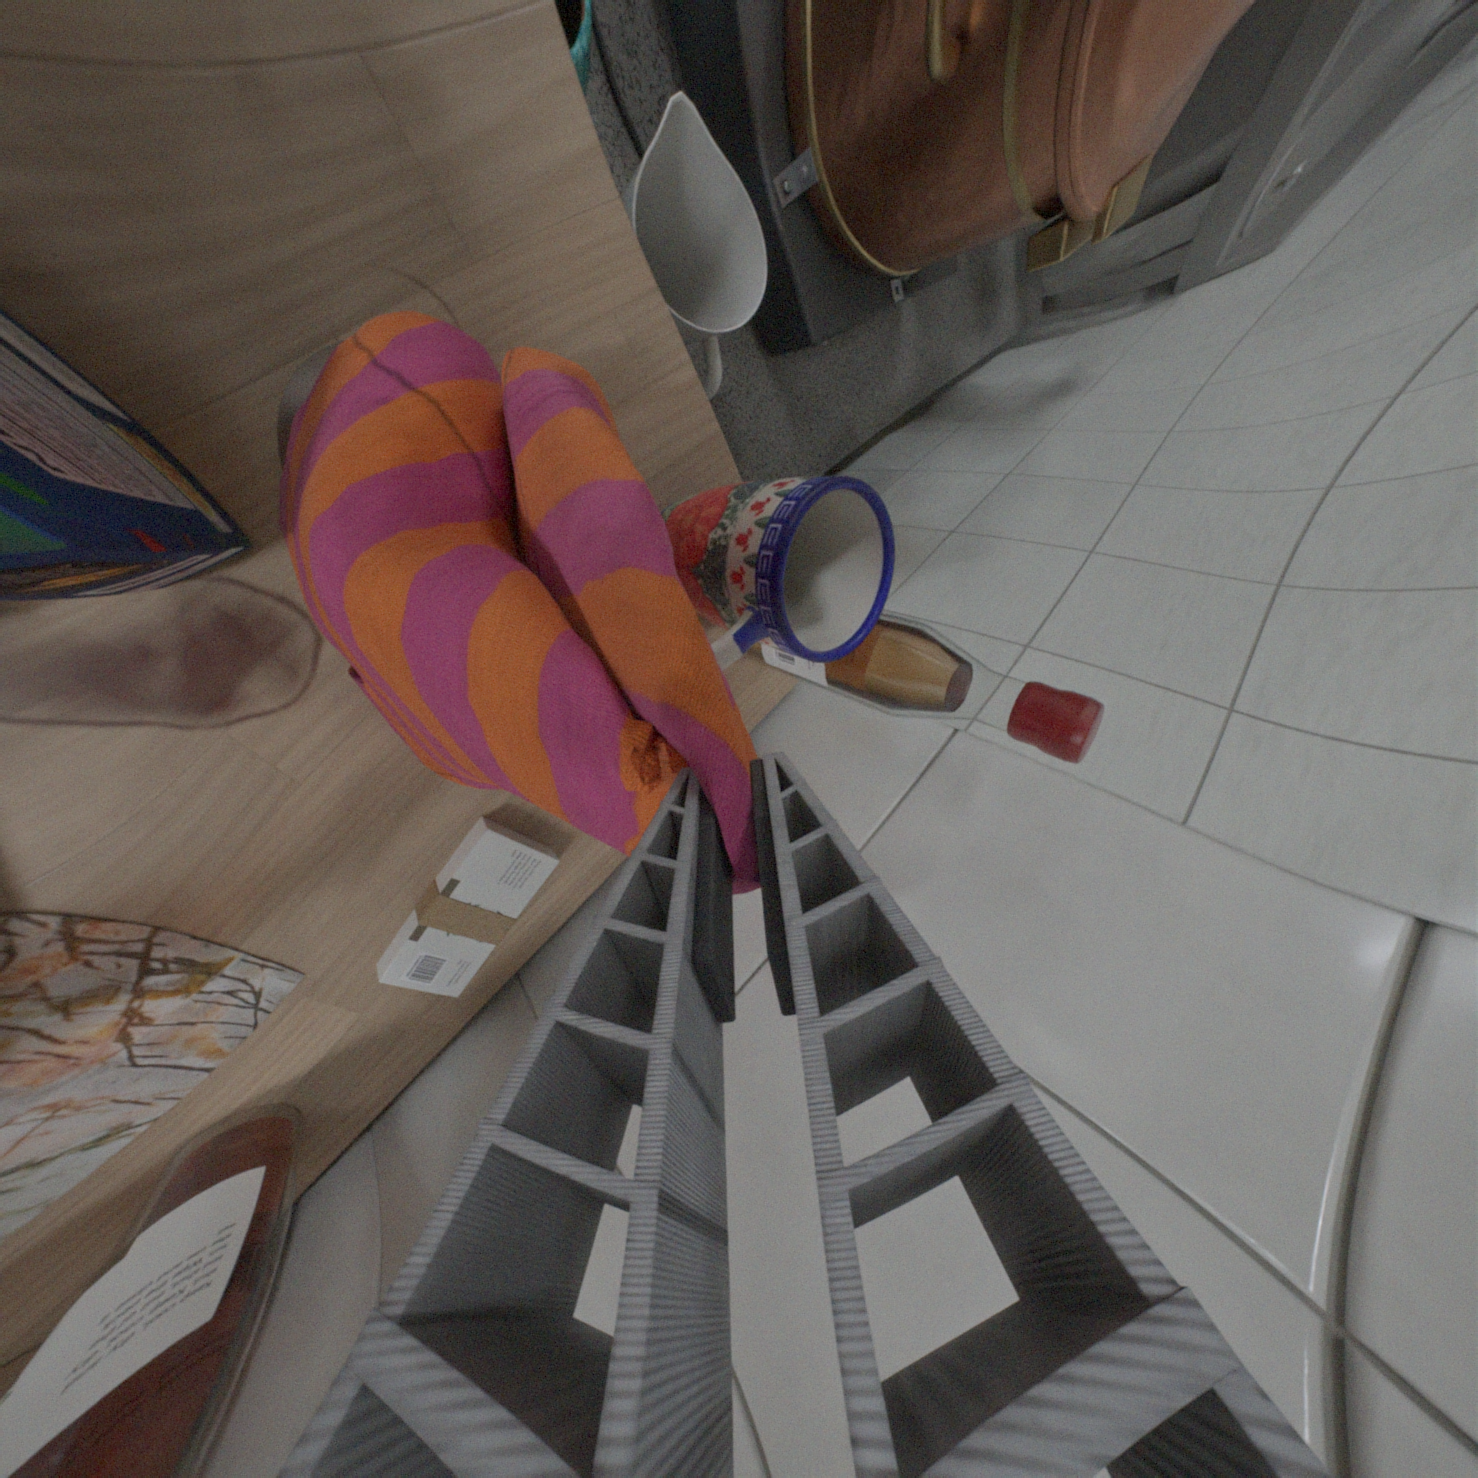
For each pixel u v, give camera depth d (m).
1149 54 0.253
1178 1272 0.138
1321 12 0.557
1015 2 0.241
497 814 0.275
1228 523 0.333
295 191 0.125
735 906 0.321
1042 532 0.424
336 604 0.089
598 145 0.162
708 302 0.362
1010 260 0.702
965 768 0.313
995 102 0.264
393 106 0.131
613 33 0.308
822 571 0.243
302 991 0.228
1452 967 0.156
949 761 0.321
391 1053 0.284
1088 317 0.799
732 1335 0.170
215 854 0.178
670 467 0.255
